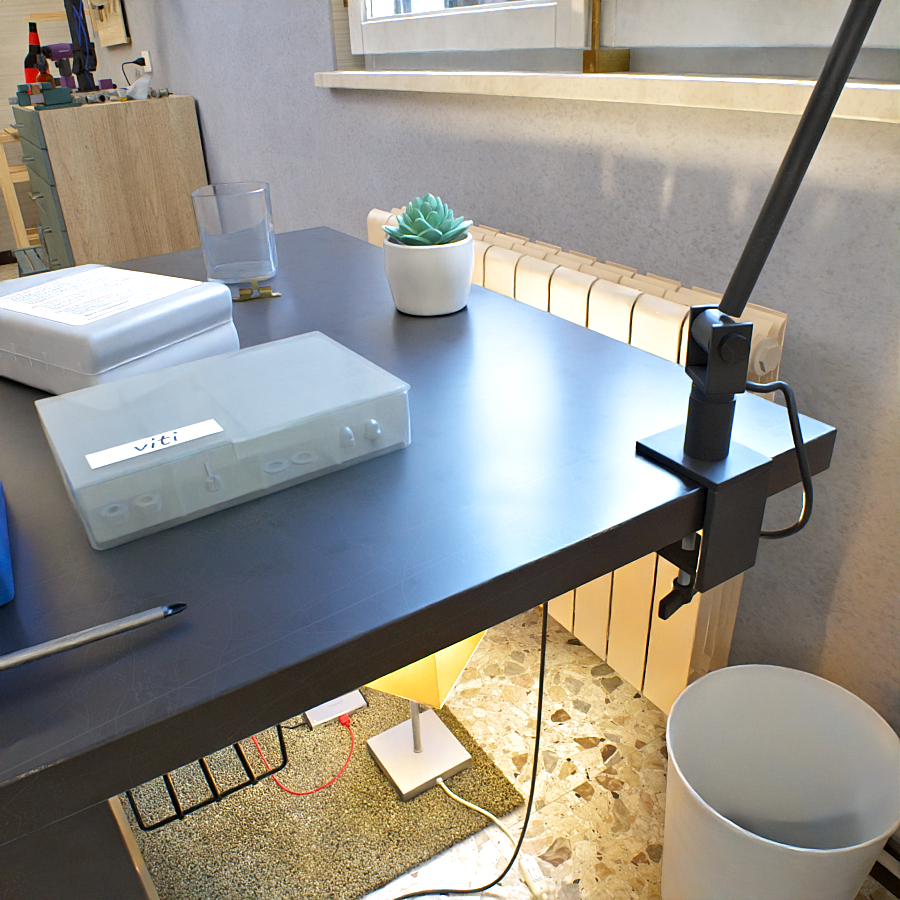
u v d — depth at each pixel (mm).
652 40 976
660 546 428
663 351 911
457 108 1338
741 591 1084
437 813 1111
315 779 1168
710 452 440
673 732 894
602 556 403
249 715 318
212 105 2495
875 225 772
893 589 872
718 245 950
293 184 2083
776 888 773
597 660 1389
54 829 294
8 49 3972
